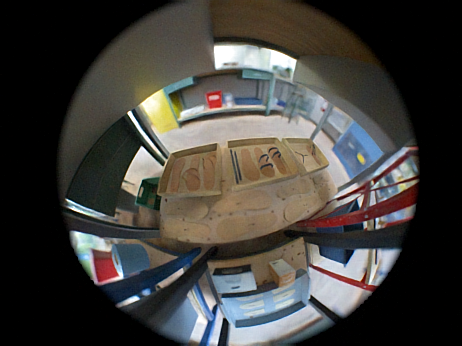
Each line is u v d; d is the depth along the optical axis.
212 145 0.494
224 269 0.170
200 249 0.343
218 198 0.373
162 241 0.334
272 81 0.727
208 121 1.254
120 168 0.149
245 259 0.208
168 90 0.559
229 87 1.182
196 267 0.136
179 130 1.178
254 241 0.402
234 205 0.347
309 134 1.106
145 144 0.324
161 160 0.502
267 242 0.390
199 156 0.509
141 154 0.933
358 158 0.359
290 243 0.230
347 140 0.514
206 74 0.731
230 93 1.206
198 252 0.309
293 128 1.156
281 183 0.408
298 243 0.218
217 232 0.284
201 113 1.087
